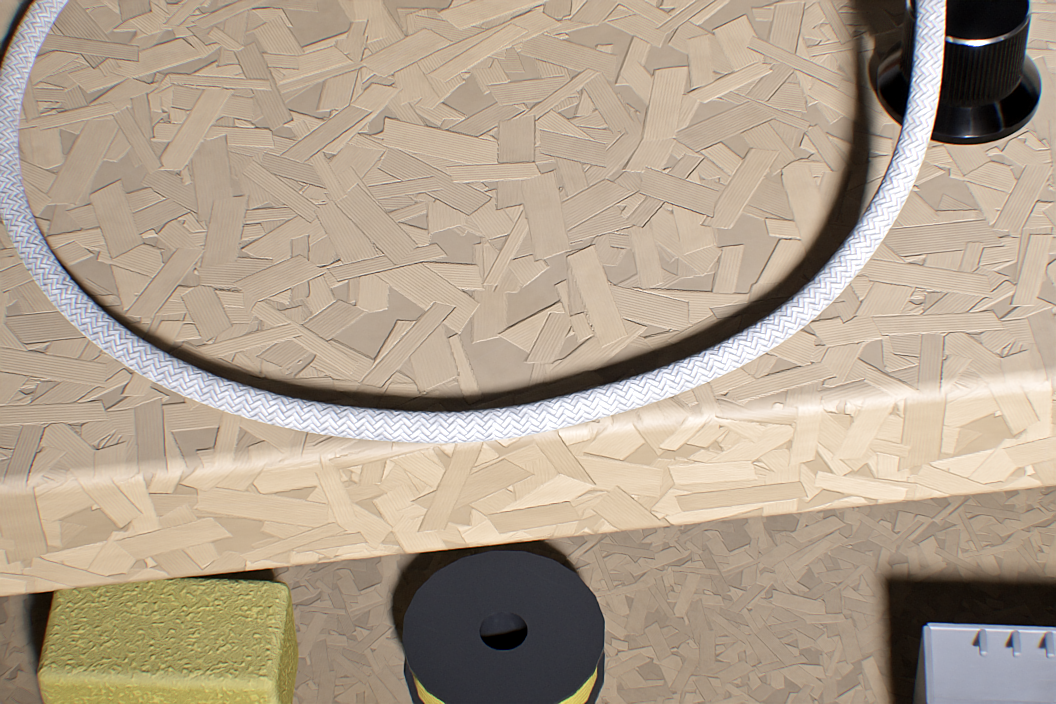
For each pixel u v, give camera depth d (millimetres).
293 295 491
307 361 481
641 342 482
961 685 1101
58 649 1074
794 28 535
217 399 470
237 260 497
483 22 538
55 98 526
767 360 479
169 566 483
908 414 477
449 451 470
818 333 483
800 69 528
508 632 1124
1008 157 511
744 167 510
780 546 1164
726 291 490
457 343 483
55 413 474
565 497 482
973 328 483
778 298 488
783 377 476
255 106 524
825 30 535
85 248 500
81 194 509
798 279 491
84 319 482
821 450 481
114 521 473
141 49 535
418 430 465
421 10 541
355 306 489
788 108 520
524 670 1095
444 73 529
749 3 540
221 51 534
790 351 480
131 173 513
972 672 1094
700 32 535
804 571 1155
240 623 1081
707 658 1127
